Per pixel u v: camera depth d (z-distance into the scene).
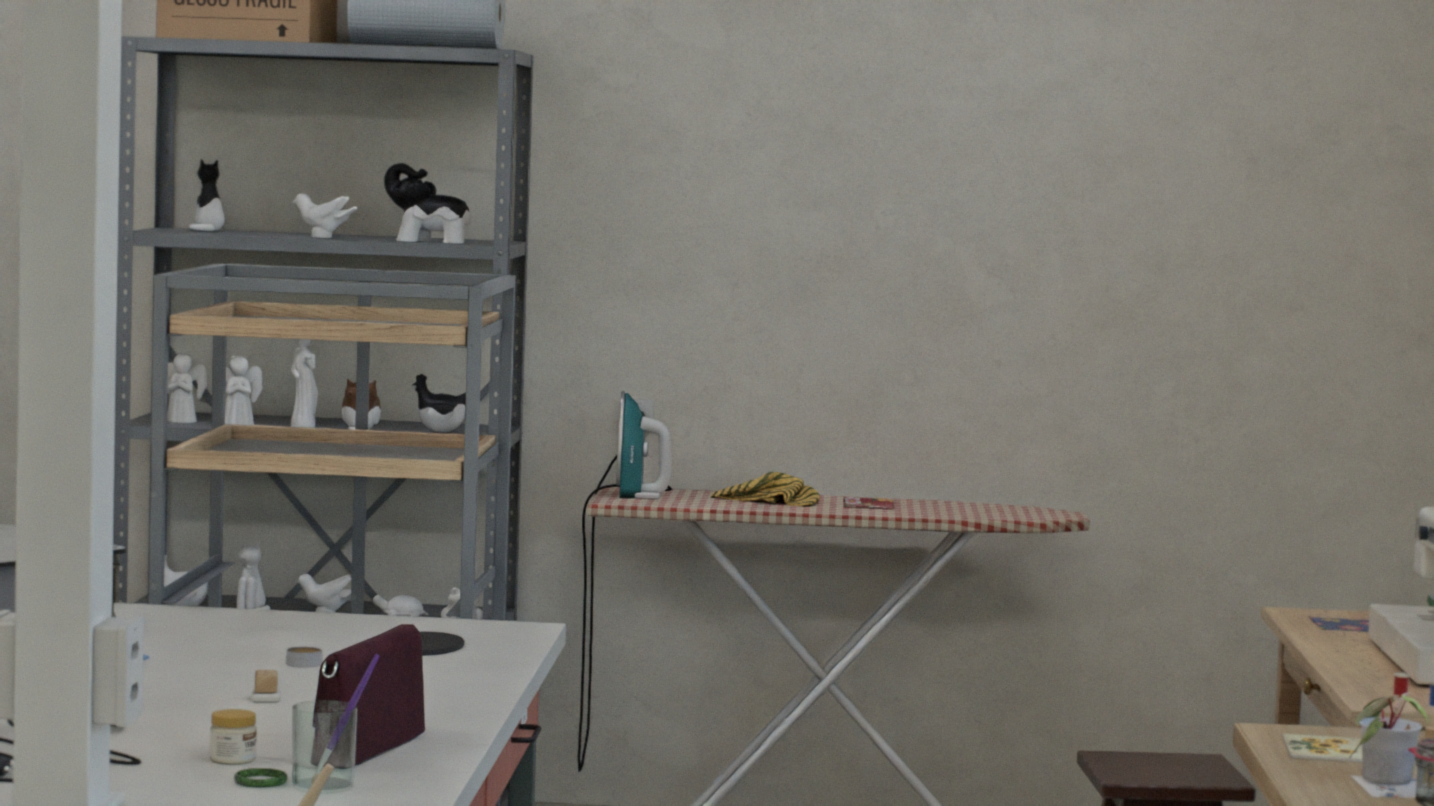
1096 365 6.575
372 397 6.384
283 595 6.722
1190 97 6.506
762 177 6.573
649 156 6.581
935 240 6.566
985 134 6.538
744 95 6.557
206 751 3.554
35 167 3.106
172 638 4.325
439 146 6.604
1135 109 6.515
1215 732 6.642
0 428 6.719
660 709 6.703
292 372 6.427
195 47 6.239
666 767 6.715
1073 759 6.665
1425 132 6.487
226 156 6.631
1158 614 6.622
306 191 6.629
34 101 3.099
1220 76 6.498
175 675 4.036
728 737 6.701
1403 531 6.575
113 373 3.203
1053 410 6.590
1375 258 6.520
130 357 6.310
